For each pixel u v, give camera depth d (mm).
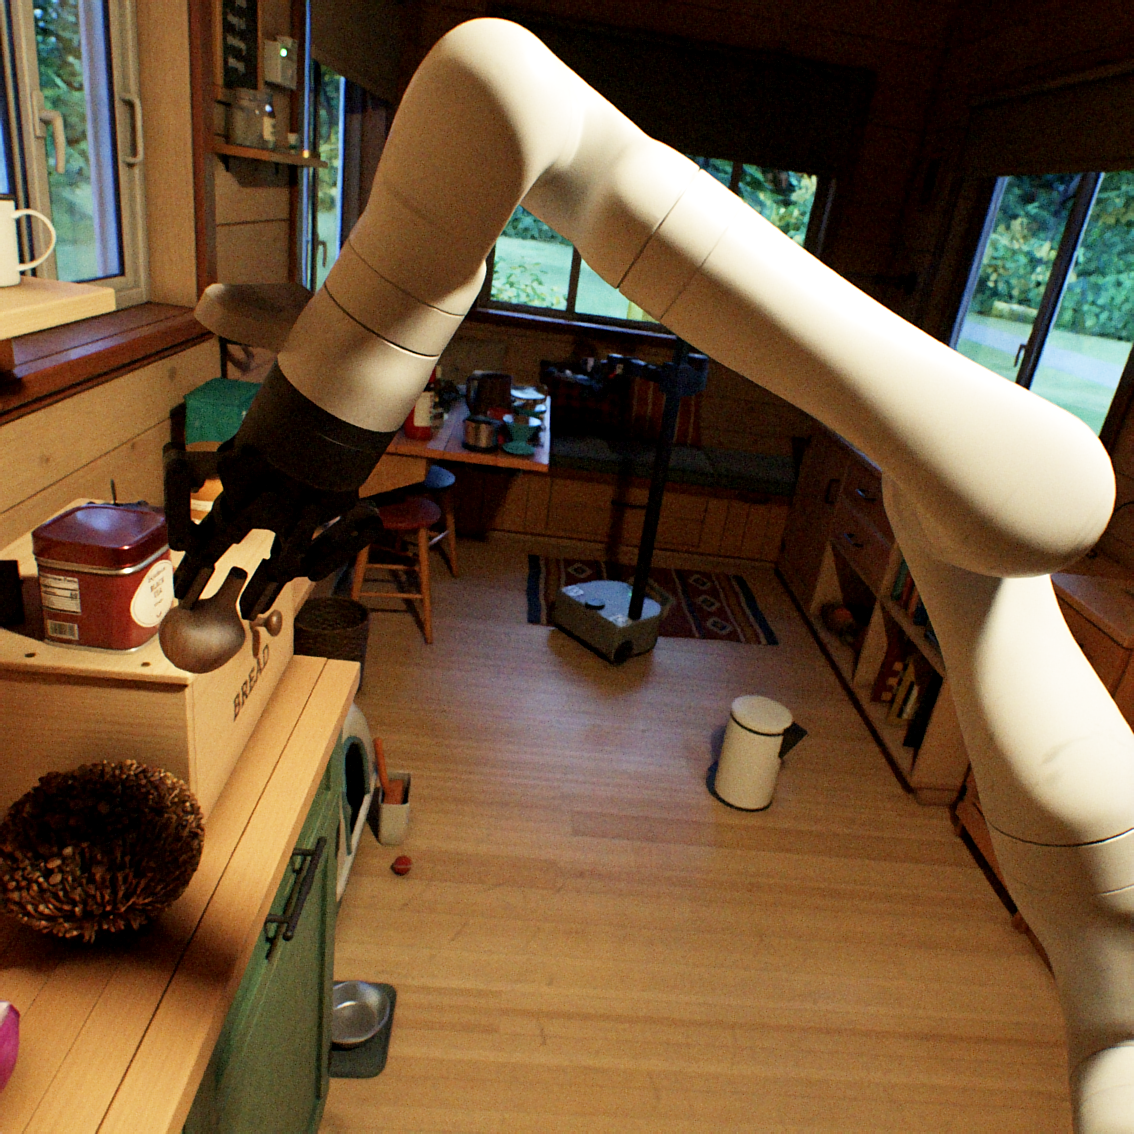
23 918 619
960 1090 1686
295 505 504
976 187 3534
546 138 384
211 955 687
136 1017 629
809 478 3709
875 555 2928
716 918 2011
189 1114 664
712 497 3917
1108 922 468
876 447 413
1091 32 2769
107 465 1378
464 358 4108
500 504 3877
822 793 2527
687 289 407
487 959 1810
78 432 1278
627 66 3759
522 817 2239
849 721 2931
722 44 3773
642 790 2416
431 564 3625
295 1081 1142
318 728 983
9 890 619
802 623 3618
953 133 3660
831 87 3833
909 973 1942
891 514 487
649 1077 1616
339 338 432
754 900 2083
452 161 386
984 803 503
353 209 3326
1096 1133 505
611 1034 1689
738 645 3341
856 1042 1753
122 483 1437
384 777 2059
